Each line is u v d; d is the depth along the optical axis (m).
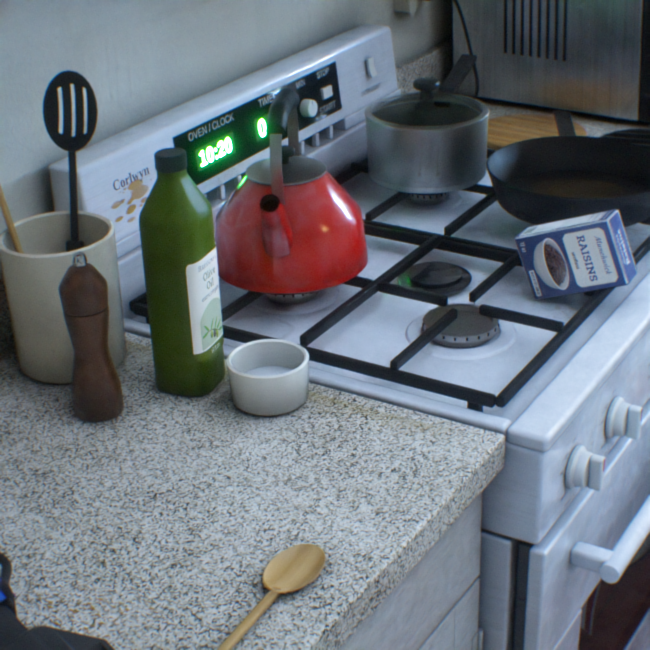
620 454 1.560
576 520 1.460
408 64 2.271
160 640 1.070
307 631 1.074
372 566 1.151
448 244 1.739
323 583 1.132
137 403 1.426
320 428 1.365
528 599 1.426
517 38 2.251
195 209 1.353
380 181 1.899
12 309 1.450
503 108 2.318
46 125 1.474
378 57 2.075
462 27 2.300
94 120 1.466
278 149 1.530
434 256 1.776
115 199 1.593
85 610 1.108
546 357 1.455
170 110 1.728
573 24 2.183
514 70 2.280
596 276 1.578
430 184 1.861
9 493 1.275
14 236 1.461
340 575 1.141
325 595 1.117
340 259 1.589
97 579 1.147
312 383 1.452
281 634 1.072
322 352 1.474
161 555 1.177
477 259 1.762
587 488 1.495
